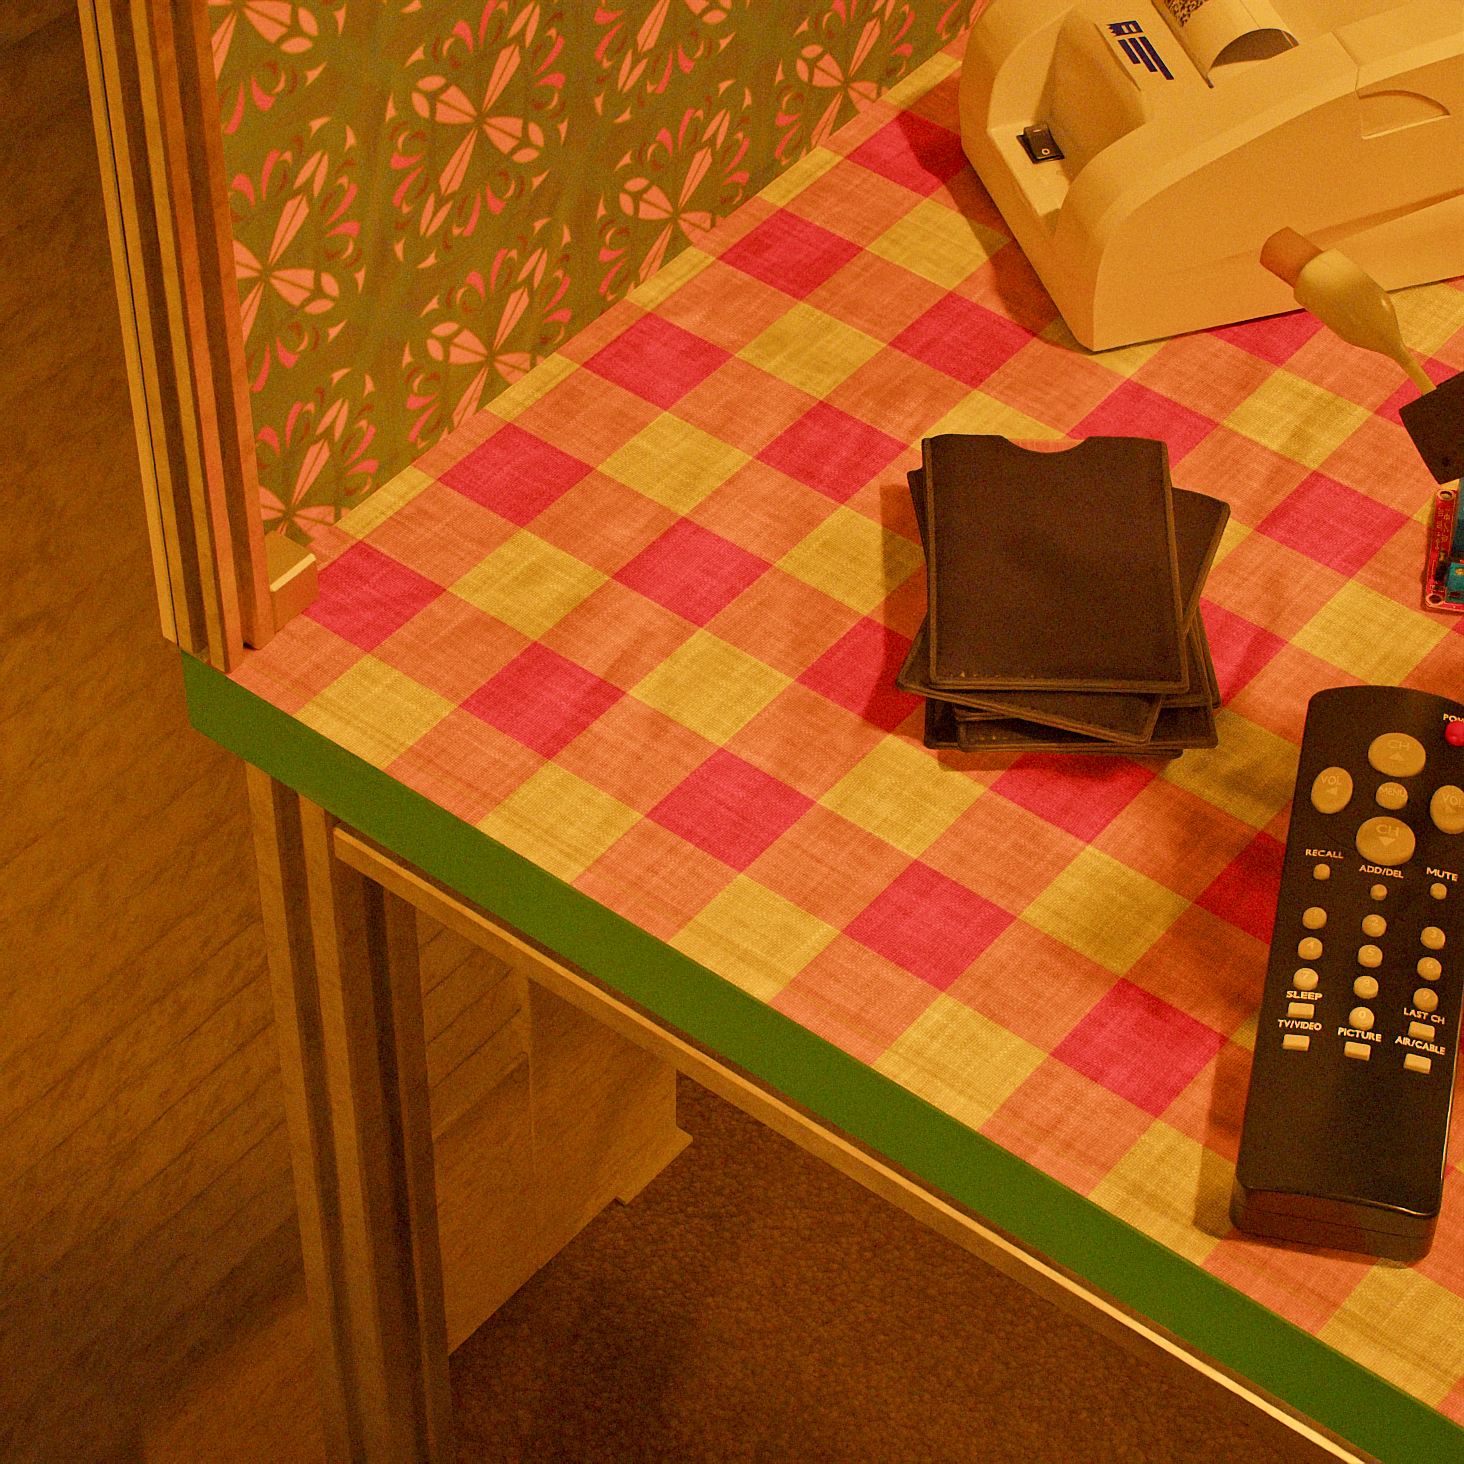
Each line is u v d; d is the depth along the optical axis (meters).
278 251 1.024
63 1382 1.485
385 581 1.092
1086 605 1.050
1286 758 1.047
